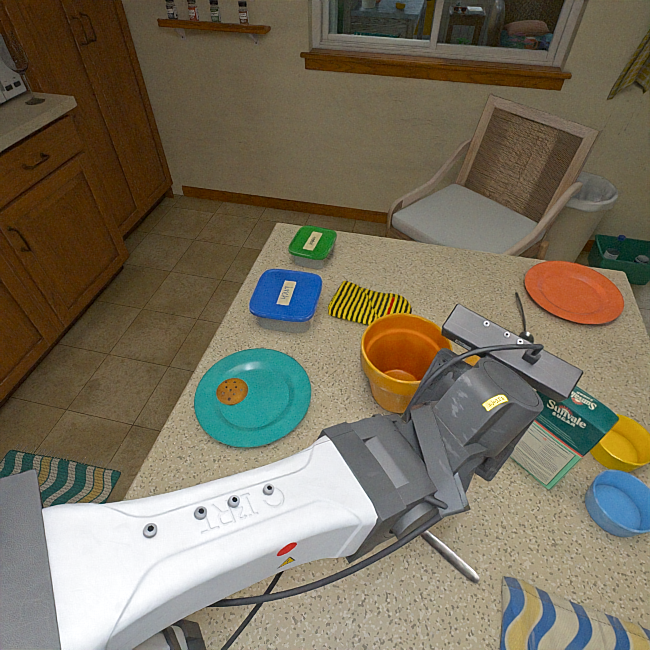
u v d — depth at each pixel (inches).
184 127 100.93
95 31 77.31
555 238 86.20
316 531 9.21
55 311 72.55
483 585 21.63
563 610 20.74
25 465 62.87
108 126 84.38
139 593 6.94
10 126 59.13
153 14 84.90
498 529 23.47
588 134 64.40
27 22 64.59
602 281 36.94
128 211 94.87
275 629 20.31
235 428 27.13
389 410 28.28
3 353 64.19
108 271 83.86
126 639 7.17
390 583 21.66
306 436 27.23
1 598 6.03
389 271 38.45
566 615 20.60
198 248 99.20
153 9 84.26
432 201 75.21
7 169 59.69
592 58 73.94
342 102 88.67
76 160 71.35
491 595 21.33
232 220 107.18
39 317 69.45
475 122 85.58
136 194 96.45
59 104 64.87
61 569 6.72
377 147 93.77
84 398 71.03
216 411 28.00
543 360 14.96
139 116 93.00
